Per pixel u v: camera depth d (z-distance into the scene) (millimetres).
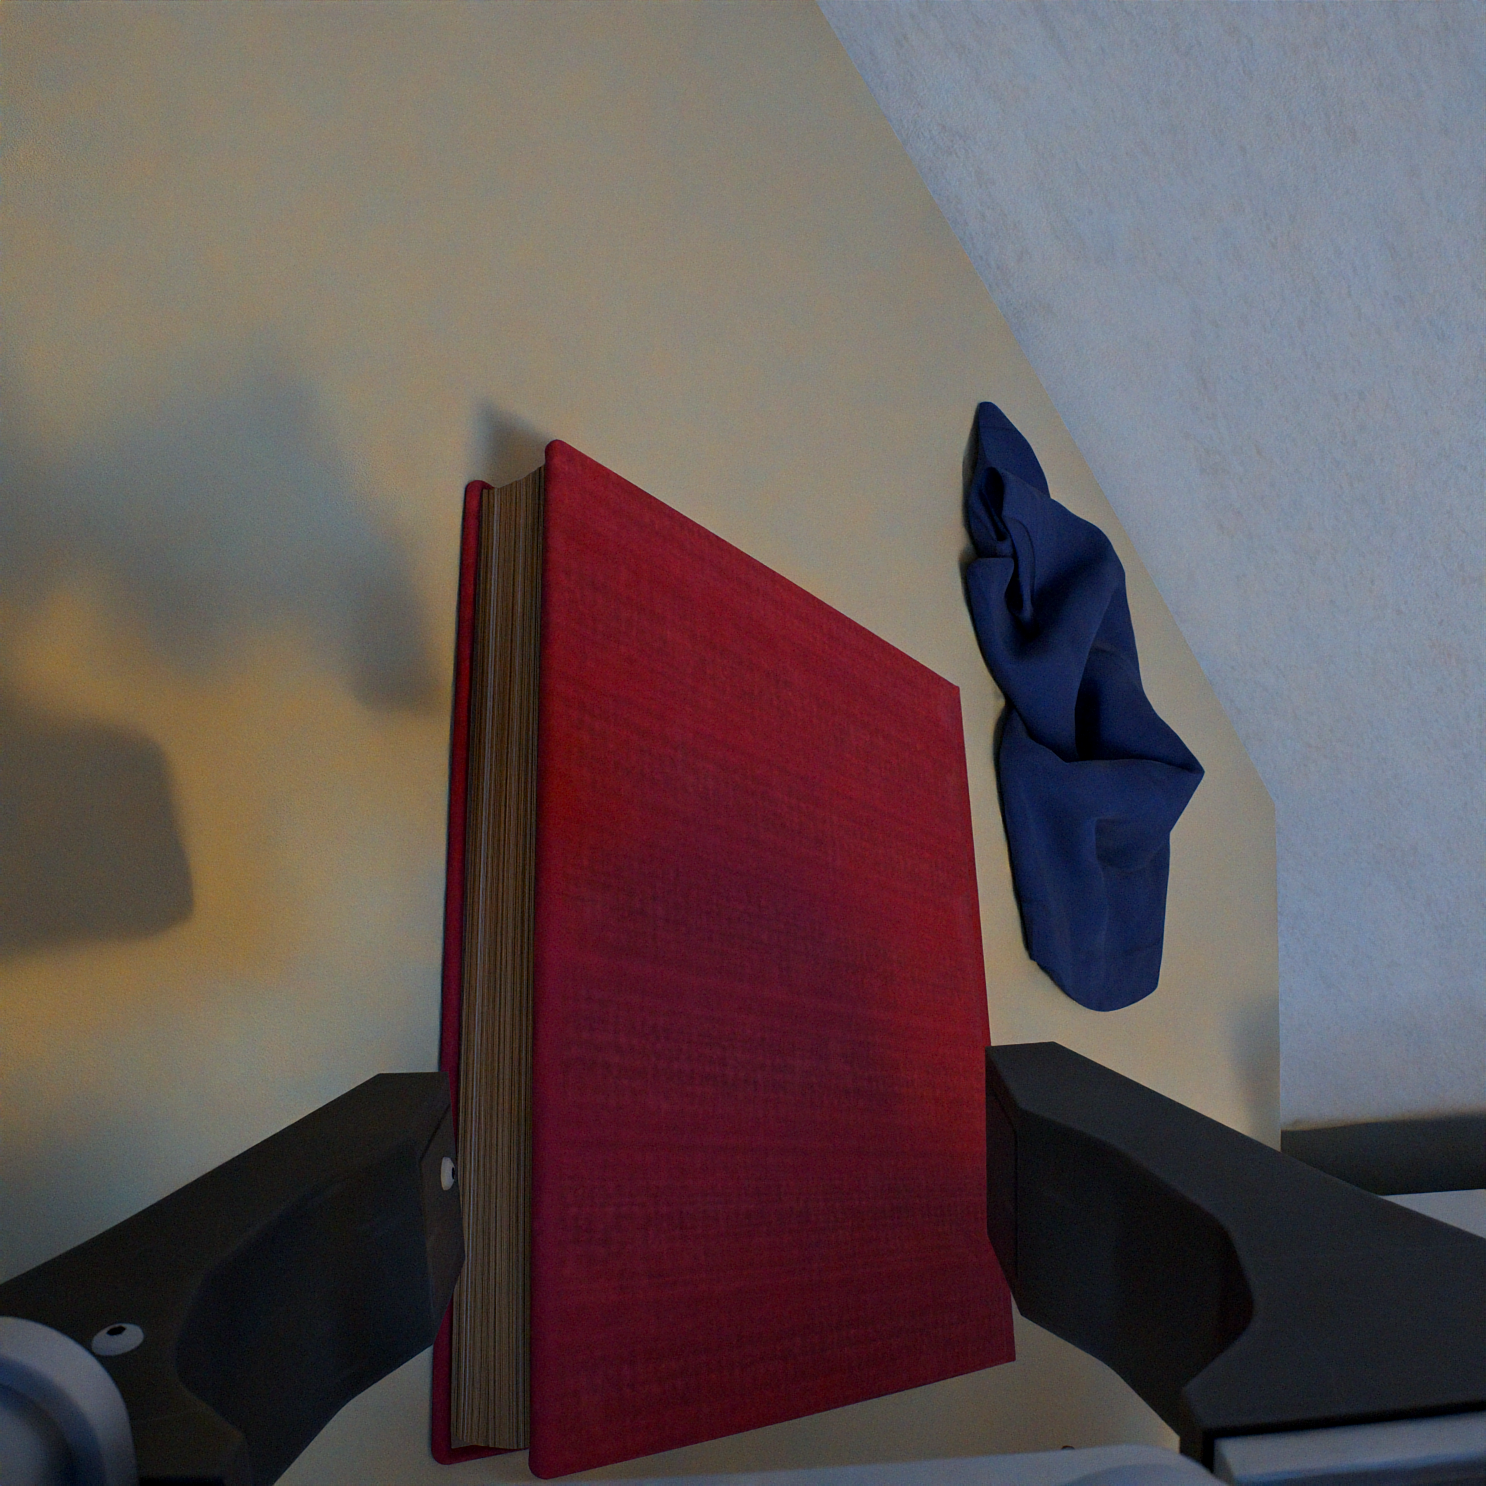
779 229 466
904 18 555
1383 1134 1167
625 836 277
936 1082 364
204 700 236
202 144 263
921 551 498
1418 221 568
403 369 297
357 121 302
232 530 249
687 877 291
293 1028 236
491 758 277
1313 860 908
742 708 325
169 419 243
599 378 357
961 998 387
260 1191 129
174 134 258
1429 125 536
